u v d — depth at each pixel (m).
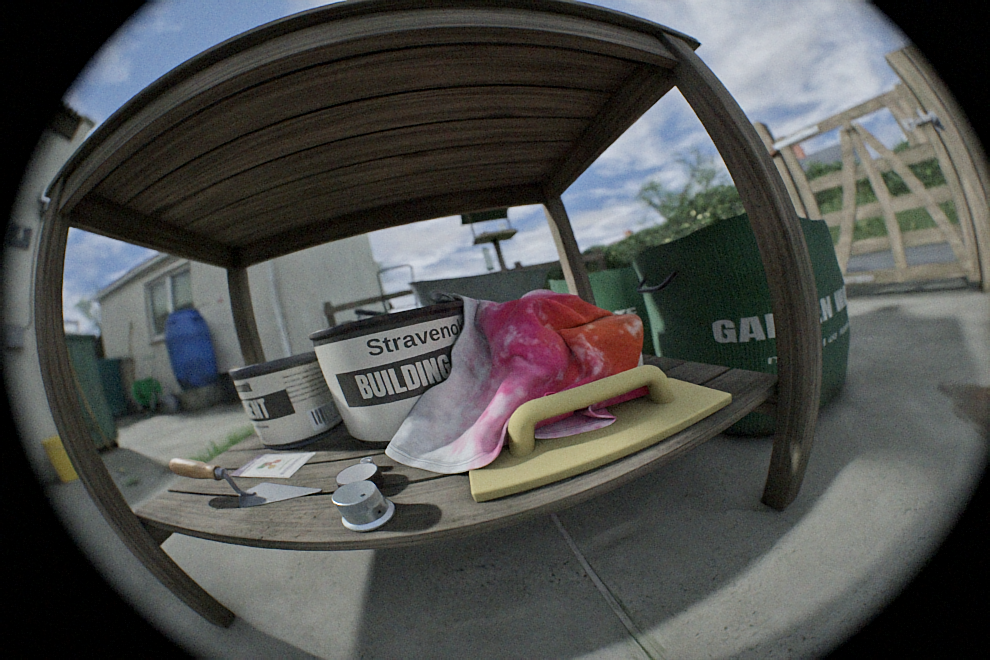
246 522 0.145
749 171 0.201
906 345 0.308
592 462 0.213
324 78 0.192
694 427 0.228
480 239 2.553
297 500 0.202
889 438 0.162
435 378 0.360
